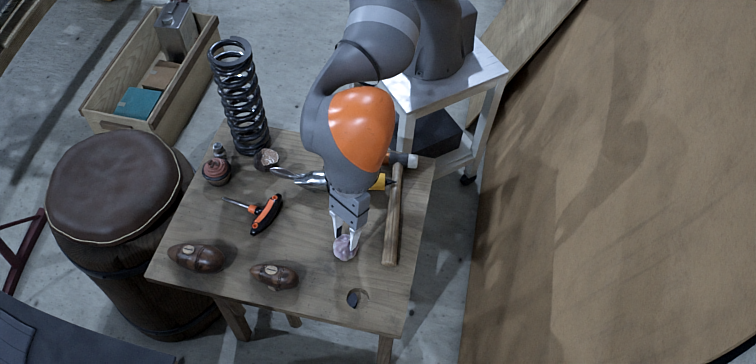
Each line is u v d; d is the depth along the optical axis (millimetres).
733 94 884
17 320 835
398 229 1203
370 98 866
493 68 1700
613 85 1377
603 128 1355
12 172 2183
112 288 1436
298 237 1205
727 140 873
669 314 884
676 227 949
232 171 1303
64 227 1282
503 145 2104
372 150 884
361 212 1040
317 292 1132
